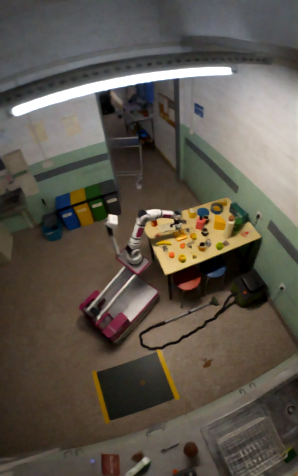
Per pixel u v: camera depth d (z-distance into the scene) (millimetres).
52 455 1262
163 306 2637
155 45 2295
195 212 2500
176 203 3834
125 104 5227
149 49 2341
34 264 3165
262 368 2035
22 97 754
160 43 2293
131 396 1962
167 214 2003
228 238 2309
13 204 2844
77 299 2755
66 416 1812
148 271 2982
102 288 2849
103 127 2918
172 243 2337
